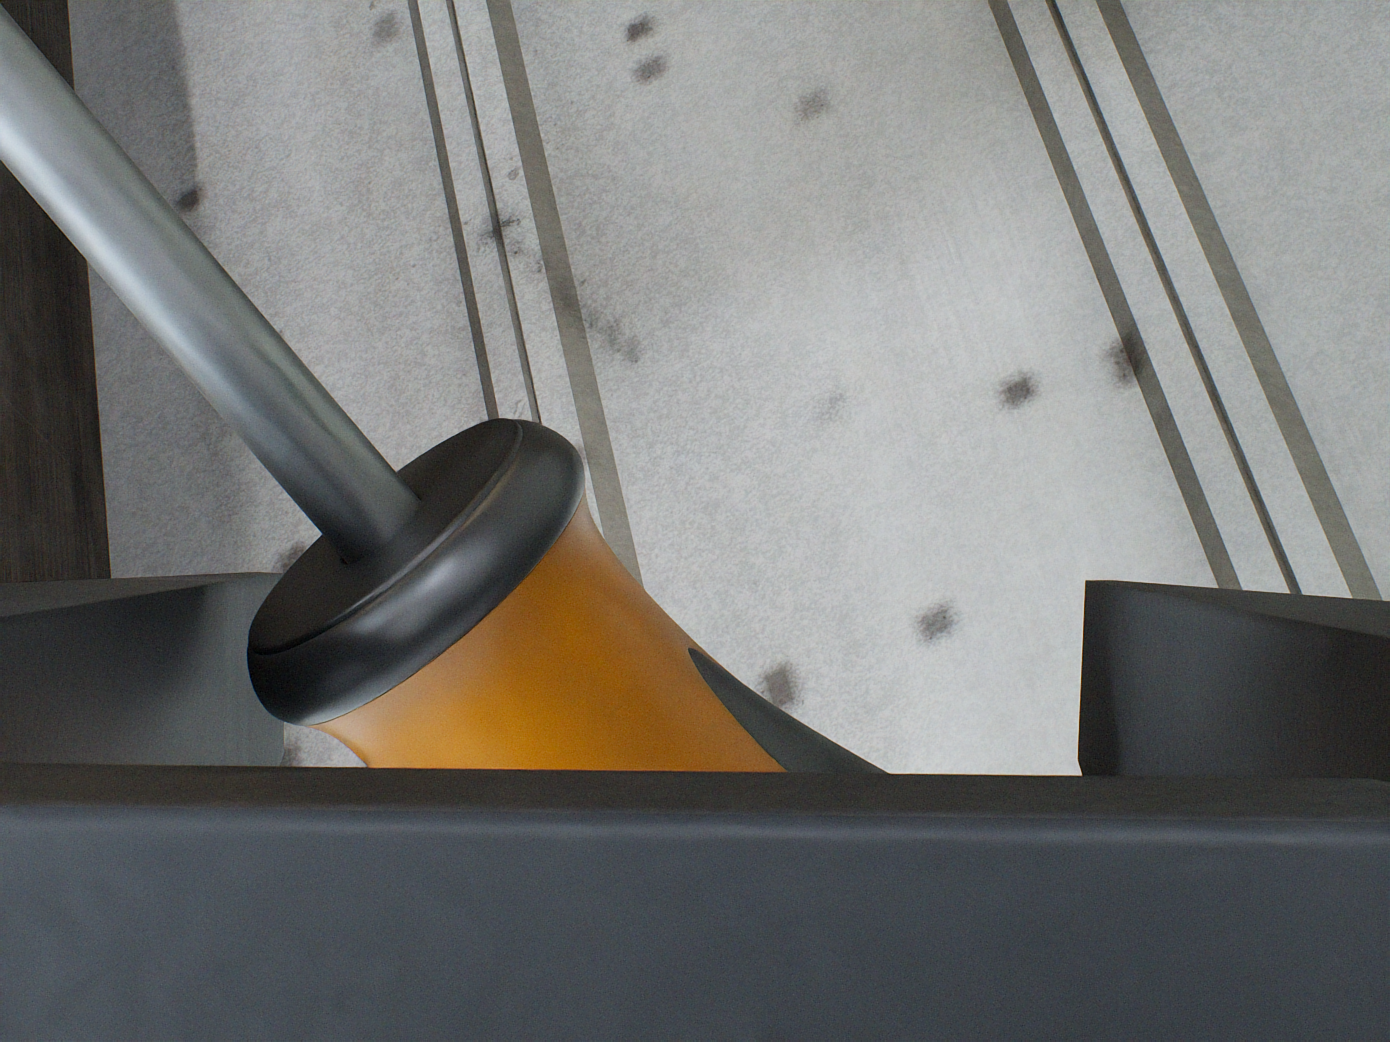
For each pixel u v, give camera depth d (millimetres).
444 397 642
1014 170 609
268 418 153
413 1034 59
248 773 61
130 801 59
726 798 60
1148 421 559
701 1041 59
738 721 159
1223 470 539
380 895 59
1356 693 127
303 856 59
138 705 147
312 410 154
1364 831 59
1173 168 586
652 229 644
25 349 585
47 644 133
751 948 59
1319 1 599
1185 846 59
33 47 150
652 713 155
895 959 59
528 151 671
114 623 143
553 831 59
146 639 148
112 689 143
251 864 59
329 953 59
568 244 653
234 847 59
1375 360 544
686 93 664
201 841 59
